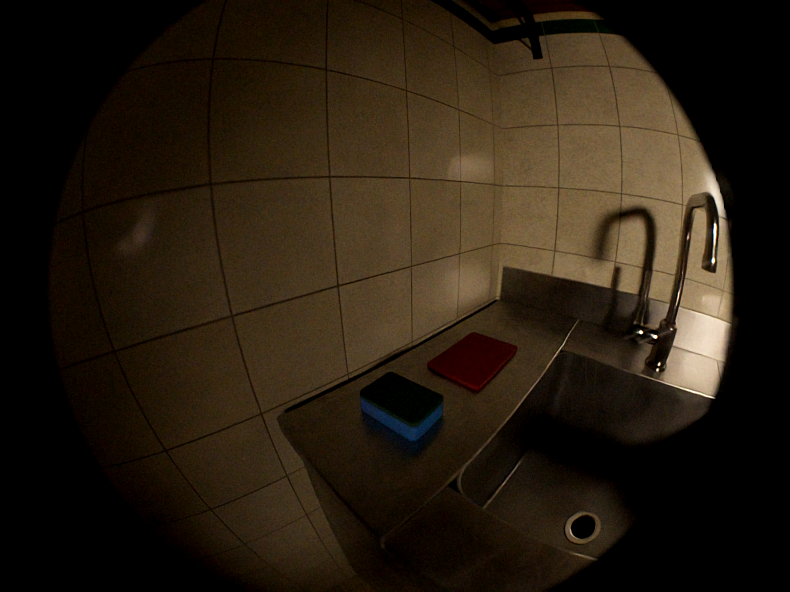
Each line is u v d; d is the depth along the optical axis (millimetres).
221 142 243
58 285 142
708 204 148
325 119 317
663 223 386
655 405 322
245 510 341
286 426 323
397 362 467
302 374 379
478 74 507
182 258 245
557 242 589
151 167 200
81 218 154
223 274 280
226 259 279
